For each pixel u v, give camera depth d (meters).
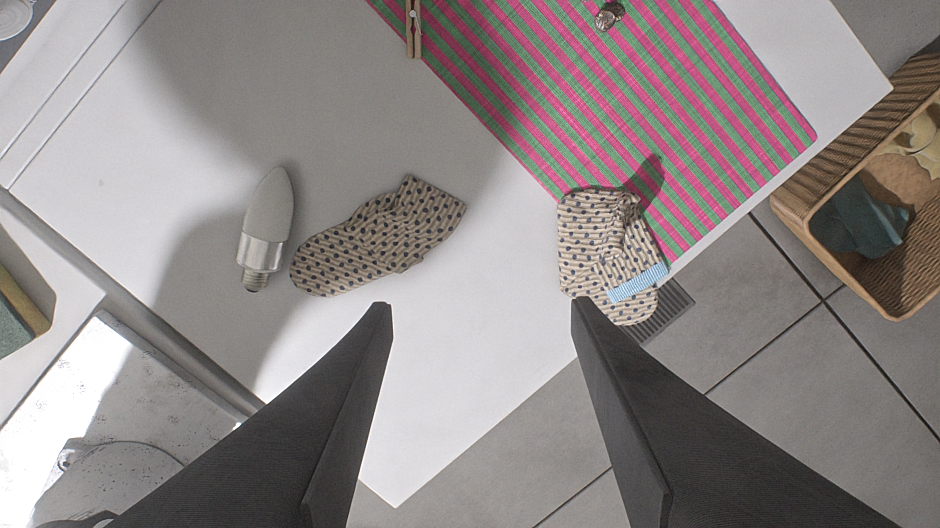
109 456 0.643
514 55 0.561
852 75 0.571
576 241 0.601
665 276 0.629
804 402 1.730
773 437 1.764
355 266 0.618
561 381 1.699
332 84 0.568
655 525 0.082
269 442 0.090
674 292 1.619
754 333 1.663
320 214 0.605
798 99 0.577
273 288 0.628
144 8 0.546
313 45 0.558
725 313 1.644
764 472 0.080
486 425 0.680
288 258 0.619
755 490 0.077
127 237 0.610
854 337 1.679
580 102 0.575
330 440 0.092
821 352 1.683
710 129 0.584
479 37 0.556
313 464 0.087
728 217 0.611
